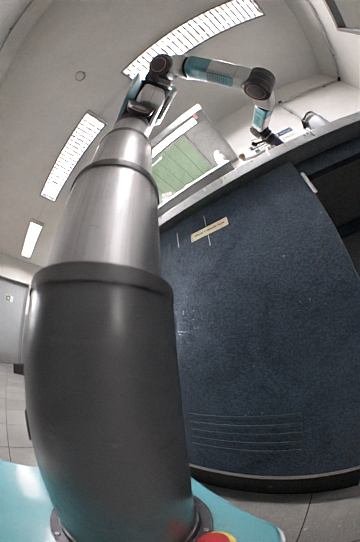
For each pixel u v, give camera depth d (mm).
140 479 67
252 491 203
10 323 3064
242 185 472
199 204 534
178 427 116
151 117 429
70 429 73
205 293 440
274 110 1184
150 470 75
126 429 86
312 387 223
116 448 75
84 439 72
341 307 236
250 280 374
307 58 728
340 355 211
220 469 246
